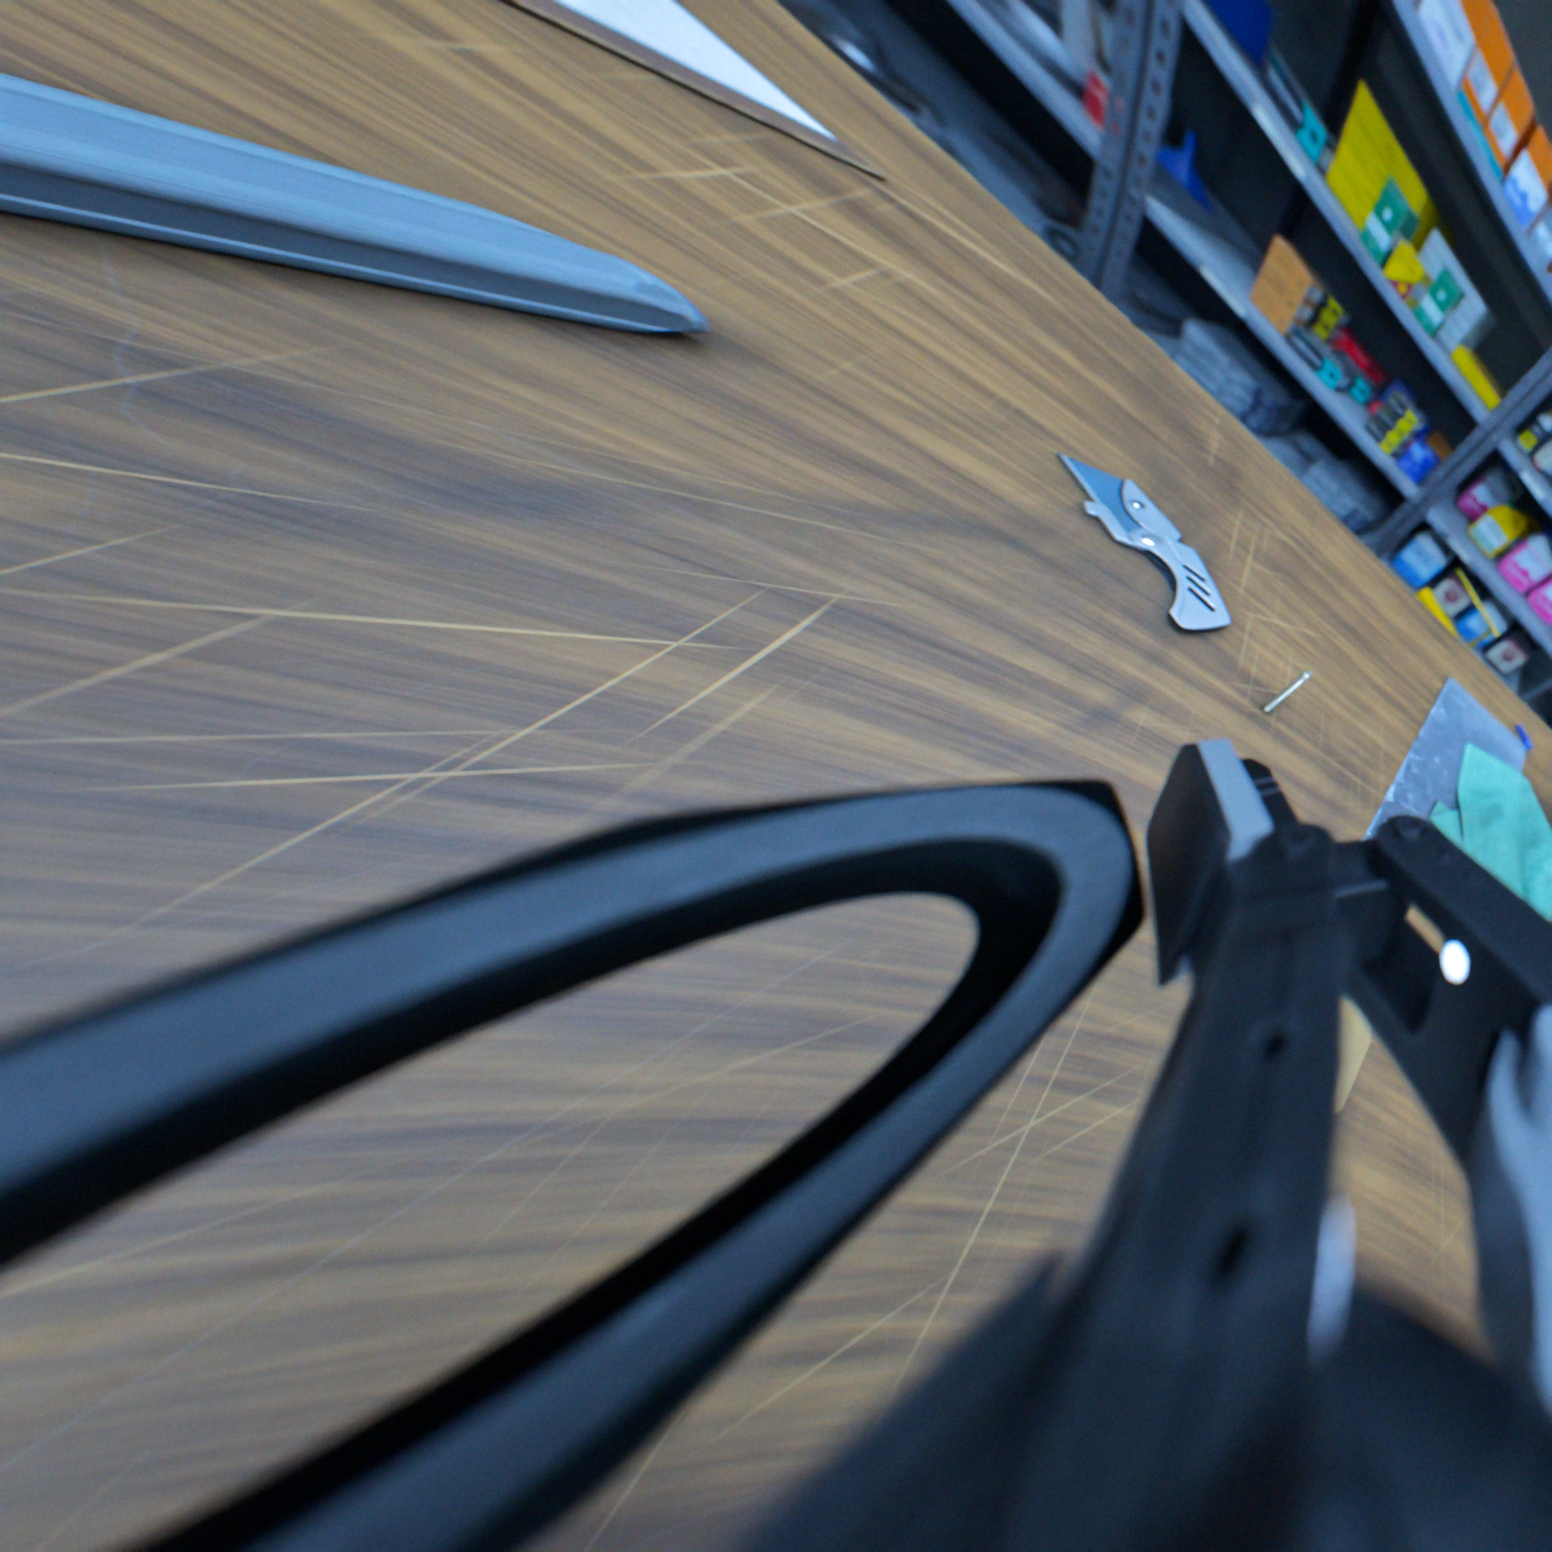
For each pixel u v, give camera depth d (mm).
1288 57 1332
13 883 117
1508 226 1043
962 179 313
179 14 183
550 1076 122
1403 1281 187
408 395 158
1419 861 69
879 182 274
